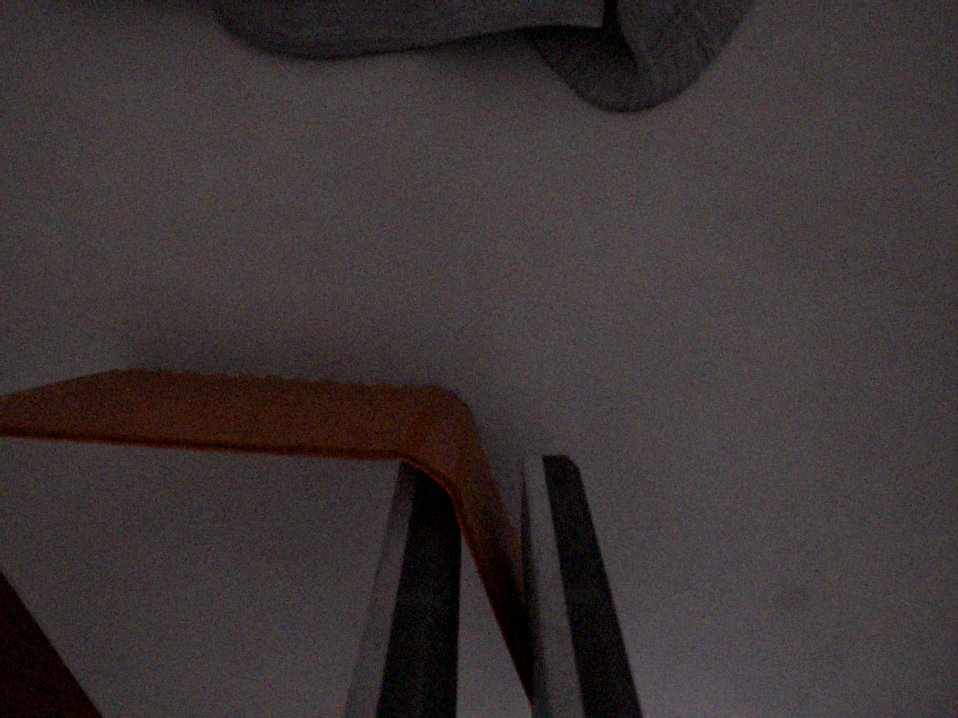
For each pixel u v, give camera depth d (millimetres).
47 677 372
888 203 136
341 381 139
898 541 145
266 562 147
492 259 138
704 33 131
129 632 149
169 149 136
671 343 140
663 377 141
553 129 135
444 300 139
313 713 151
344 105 135
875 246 137
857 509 144
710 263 138
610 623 75
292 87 134
